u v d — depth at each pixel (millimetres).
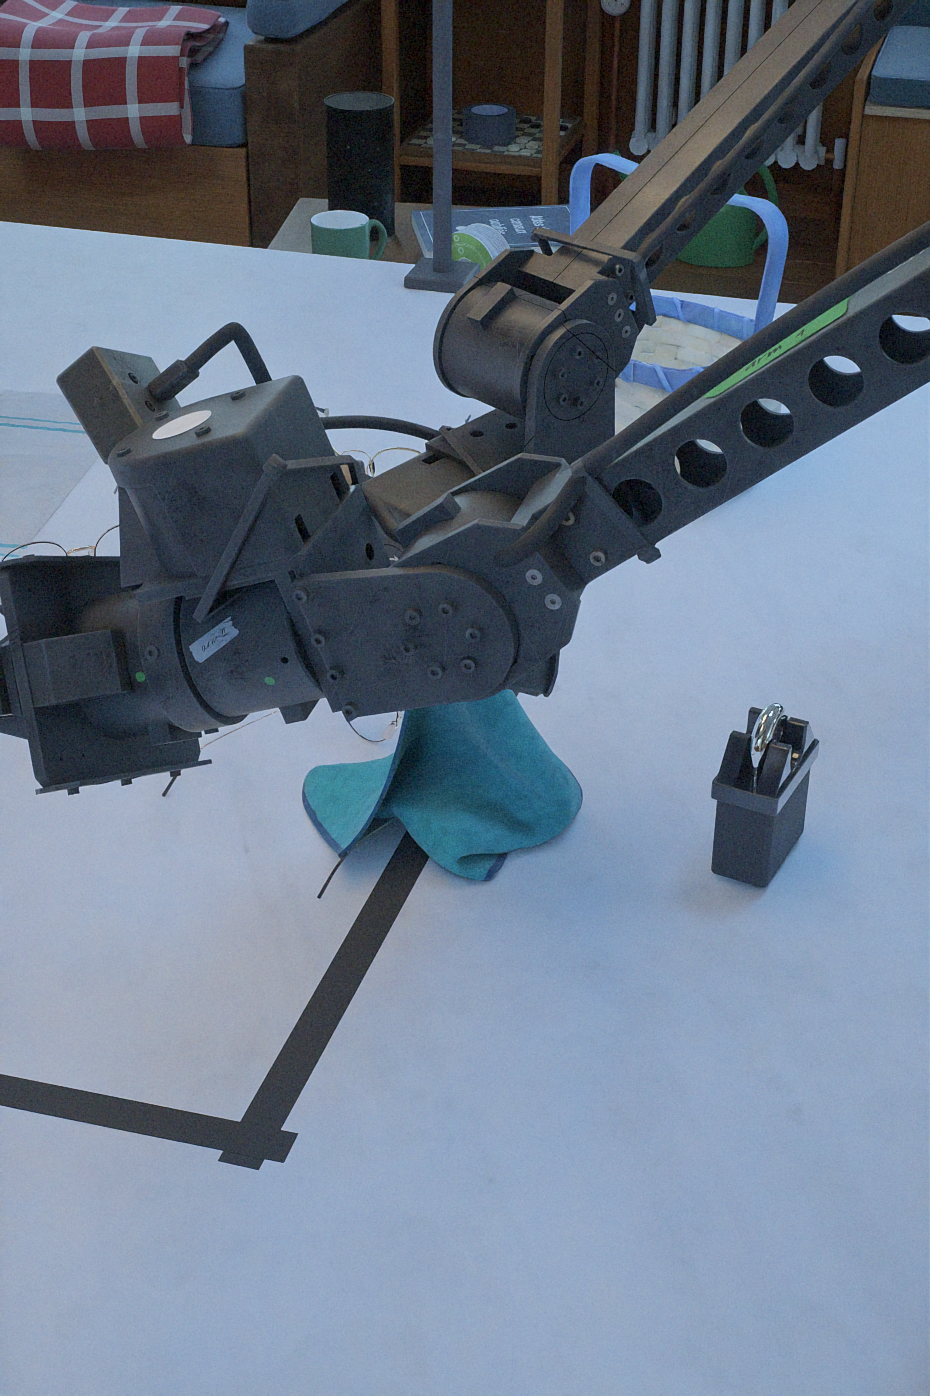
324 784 1224
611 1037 1052
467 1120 999
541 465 753
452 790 1192
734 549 1521
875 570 1494
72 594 806
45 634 784
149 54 3835
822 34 1026
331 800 1216
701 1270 917
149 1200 951
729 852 1154
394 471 999
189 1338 882
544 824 1195
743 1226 940
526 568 710
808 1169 972
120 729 804
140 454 740
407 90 4507
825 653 1390
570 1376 866
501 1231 937
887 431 1707
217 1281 910
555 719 1315
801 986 1088
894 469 1643
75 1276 911
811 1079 1026
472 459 997
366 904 1146
